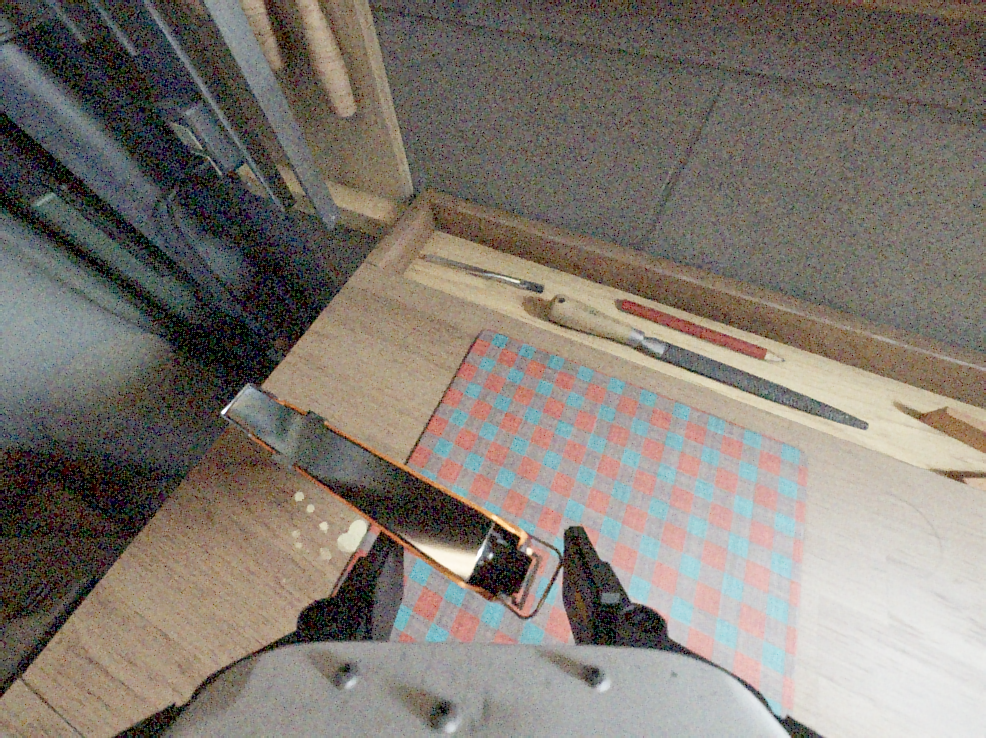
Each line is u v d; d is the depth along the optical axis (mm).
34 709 216
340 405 303
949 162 227
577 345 324
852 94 221
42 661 227
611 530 251
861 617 225
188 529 261
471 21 277
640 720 54
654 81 258
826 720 204
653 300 399
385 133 377
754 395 344
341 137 409
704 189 303
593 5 239
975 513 251
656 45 242
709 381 352
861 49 205
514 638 224
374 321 343
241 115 328
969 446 316
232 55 251
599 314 363
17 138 505
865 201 262
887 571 236
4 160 501
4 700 219
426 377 313
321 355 327
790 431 282
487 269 429
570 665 62
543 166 351
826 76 219
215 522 263
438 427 290
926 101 210
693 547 244
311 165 340
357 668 60
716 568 238
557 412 293
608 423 287
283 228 700
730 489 261
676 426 284
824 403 333
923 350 312
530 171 361
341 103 338
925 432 323
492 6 263
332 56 308
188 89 479
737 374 344
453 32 288
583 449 278
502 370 312
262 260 891
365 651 65
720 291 351
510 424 289
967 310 292
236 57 252
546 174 356
